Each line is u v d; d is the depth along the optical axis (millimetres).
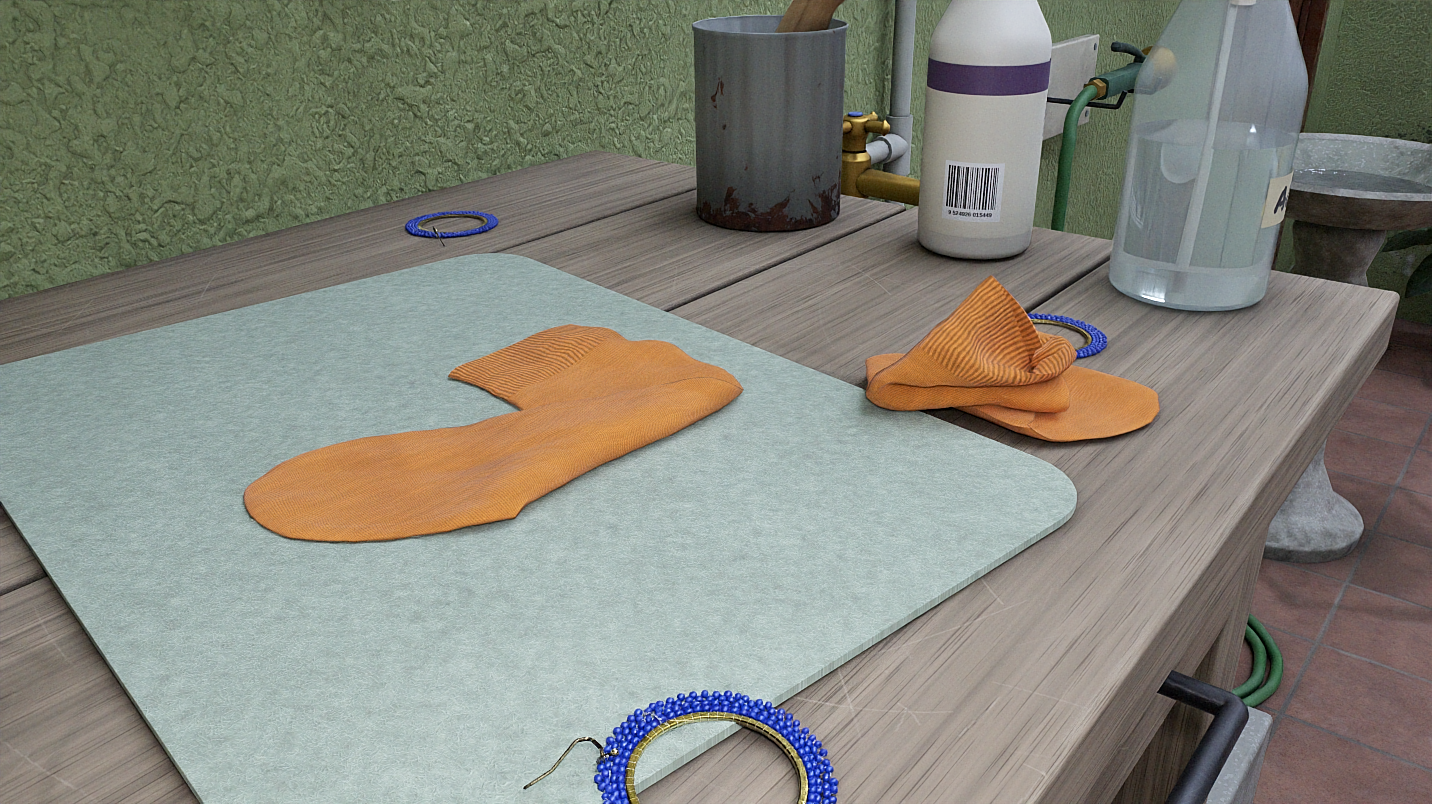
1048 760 258
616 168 791
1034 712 273
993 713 273
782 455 387
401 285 554
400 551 334
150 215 614
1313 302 532
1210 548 339
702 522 347
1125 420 411
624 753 253
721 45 611
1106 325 507
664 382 437
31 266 573
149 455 391
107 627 301
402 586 317
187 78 610
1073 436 400
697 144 657
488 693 275
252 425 412
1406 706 1563
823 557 329
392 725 265
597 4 831
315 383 446
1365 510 2044
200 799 245
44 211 571
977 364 396
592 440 372
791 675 280
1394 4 2702
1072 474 381
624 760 251
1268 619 1748
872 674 287
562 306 525
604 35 845
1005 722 270
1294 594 1808
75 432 408
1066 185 1413
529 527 346
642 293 553
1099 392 428
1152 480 377
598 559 329
